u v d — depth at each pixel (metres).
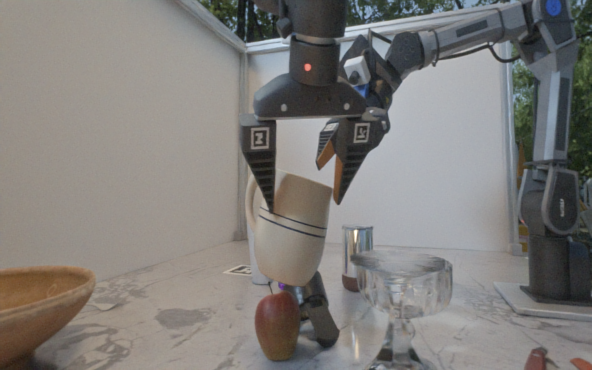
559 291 0.549
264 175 0.337
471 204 1.073
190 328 0.481
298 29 0.292
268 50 1.330
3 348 0.320
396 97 1.169
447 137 1.108
